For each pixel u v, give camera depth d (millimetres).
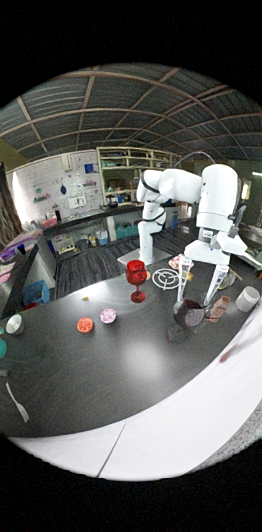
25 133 1124
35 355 334
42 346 370
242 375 94
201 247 214
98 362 340
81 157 1839
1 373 218
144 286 616
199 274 650
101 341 404
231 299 484
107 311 485
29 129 1068
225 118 1106
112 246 2794
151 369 316
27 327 432
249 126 965
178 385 262
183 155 4605
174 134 2736
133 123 2233
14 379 233
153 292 579
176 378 281
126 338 411
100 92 761
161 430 82
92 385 276
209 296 257
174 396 213
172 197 243
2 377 220
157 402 230
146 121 2130
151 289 596
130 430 114
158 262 771
